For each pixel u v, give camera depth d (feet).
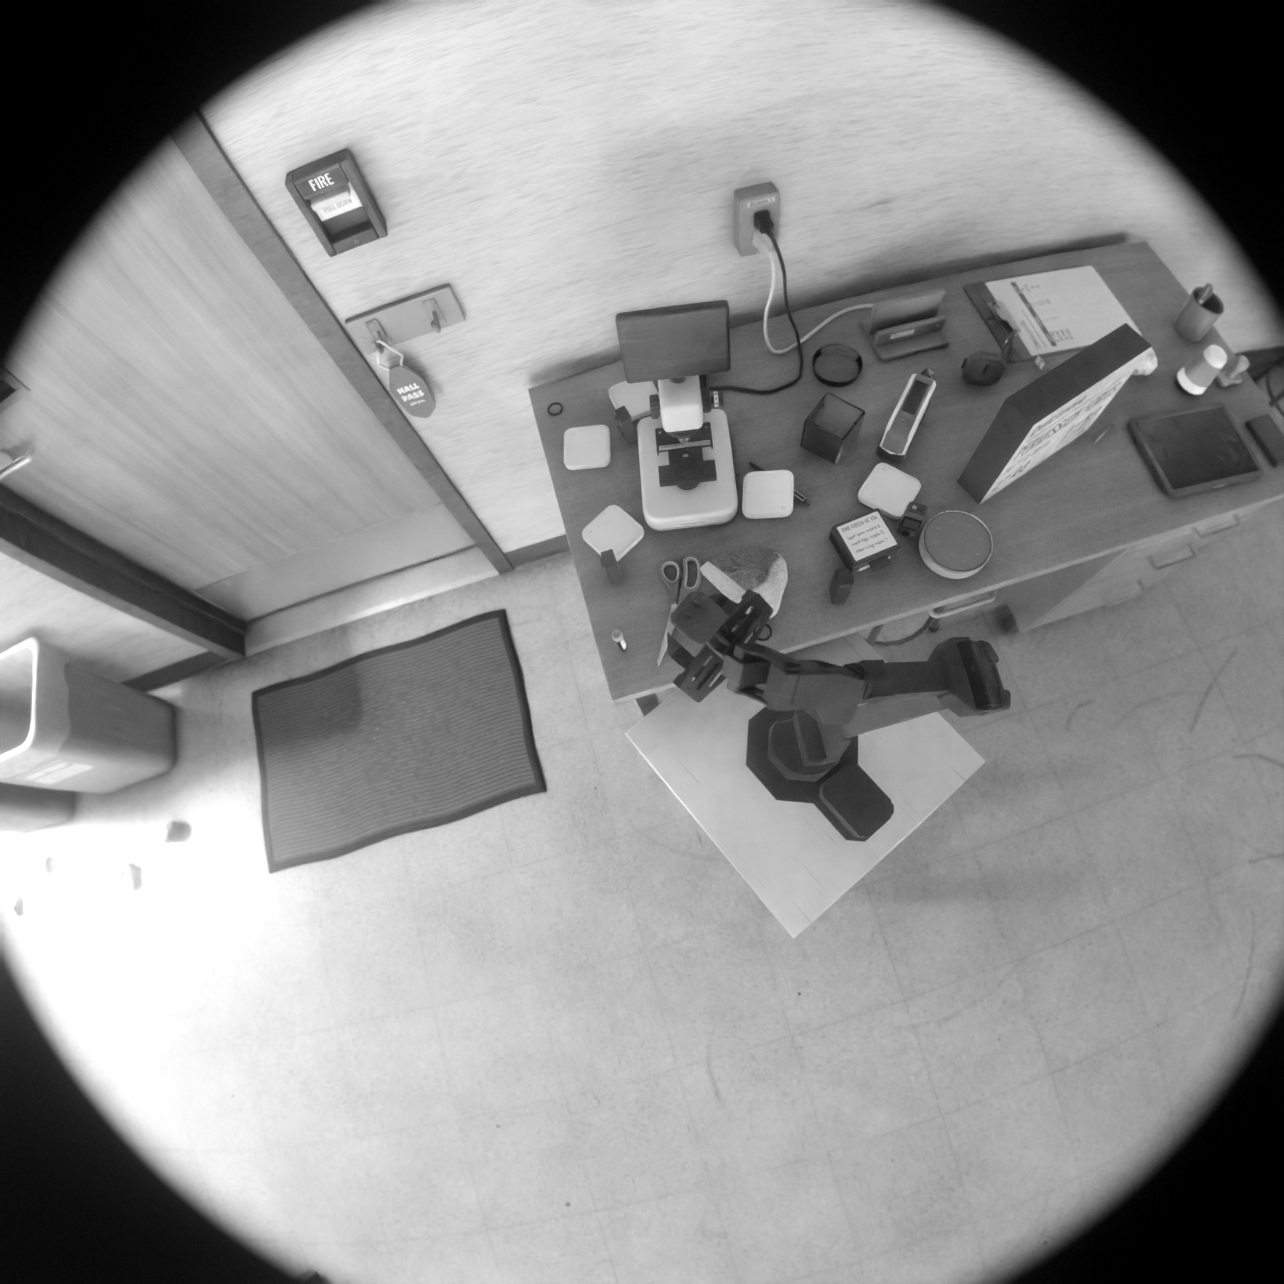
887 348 3.923
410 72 2.319
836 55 2.680
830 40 2.597
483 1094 5.085
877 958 5.116
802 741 3.395
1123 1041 4.661
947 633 5.892
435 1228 4.753
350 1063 5.253
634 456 3.905
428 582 6.617
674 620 2.208
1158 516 3.434
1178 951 4.815
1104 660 5.650
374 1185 4.903
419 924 5.580
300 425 4.467
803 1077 4.893
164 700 6.565
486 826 5.791
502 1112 5.026
